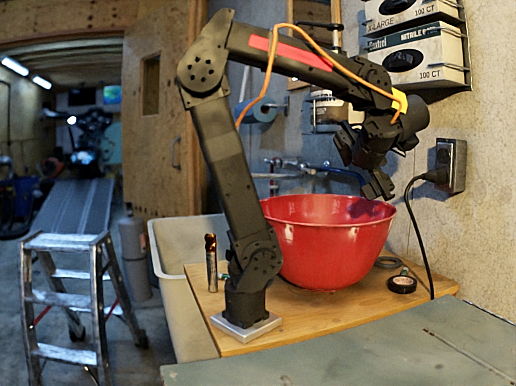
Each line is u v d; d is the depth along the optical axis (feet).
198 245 4.600
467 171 1.981
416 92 2.342
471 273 1.954
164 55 7.061
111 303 7.476
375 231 1.838
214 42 1.313
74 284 8.258
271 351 1.428
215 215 4.653
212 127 1.421
